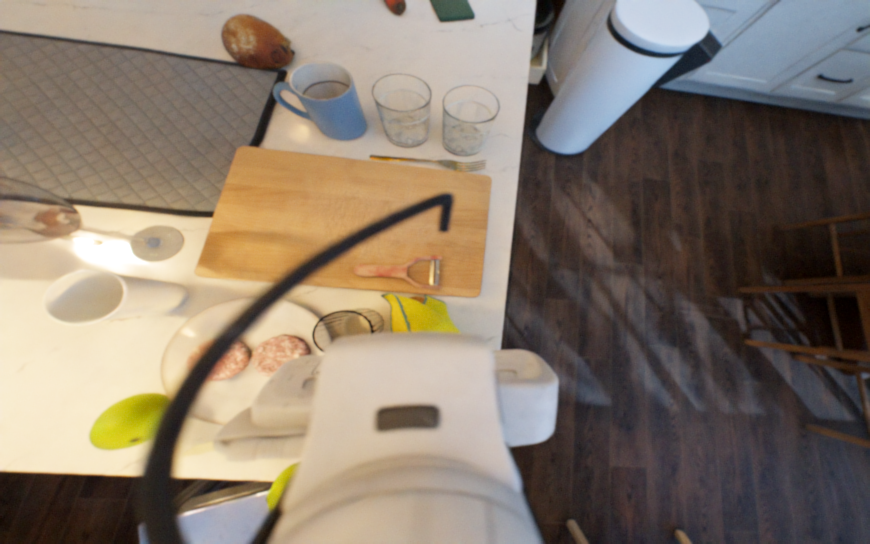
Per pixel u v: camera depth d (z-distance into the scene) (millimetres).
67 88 419
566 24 1268
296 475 82
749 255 1516
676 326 1384
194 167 410
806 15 1212
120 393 342
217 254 361
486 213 418
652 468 1224
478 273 396
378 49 495
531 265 1387
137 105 423
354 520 67
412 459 83
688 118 1695
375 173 412
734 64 1469
